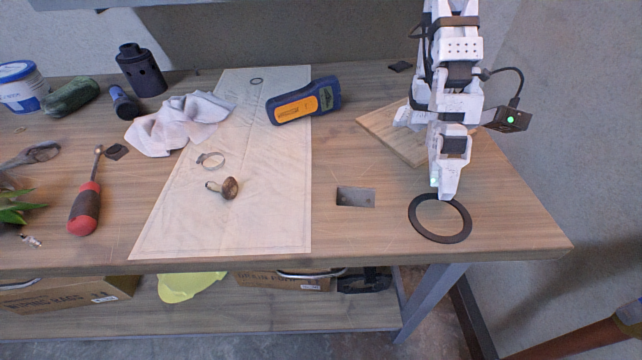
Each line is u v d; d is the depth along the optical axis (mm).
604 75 489
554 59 591
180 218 410
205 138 543
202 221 404
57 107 606
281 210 412
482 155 478
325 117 583
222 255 363
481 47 326
